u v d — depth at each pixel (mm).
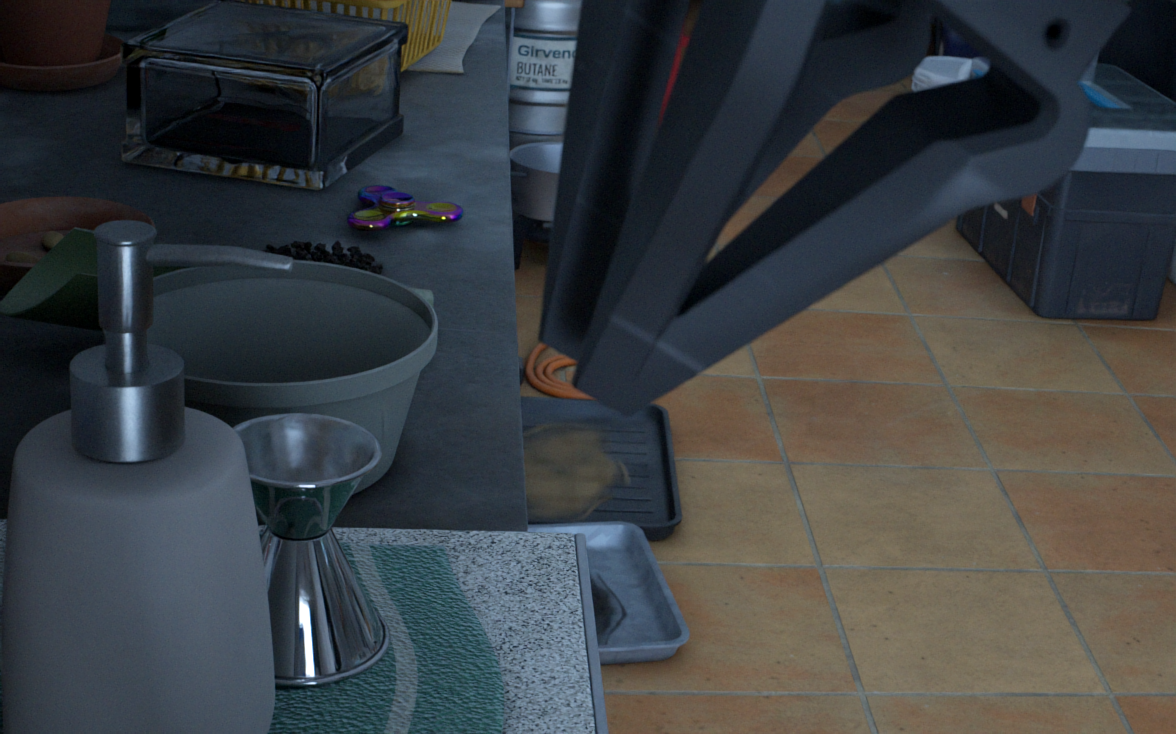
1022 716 2395
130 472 507
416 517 831
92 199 1064
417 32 1499
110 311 497
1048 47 249
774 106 239
